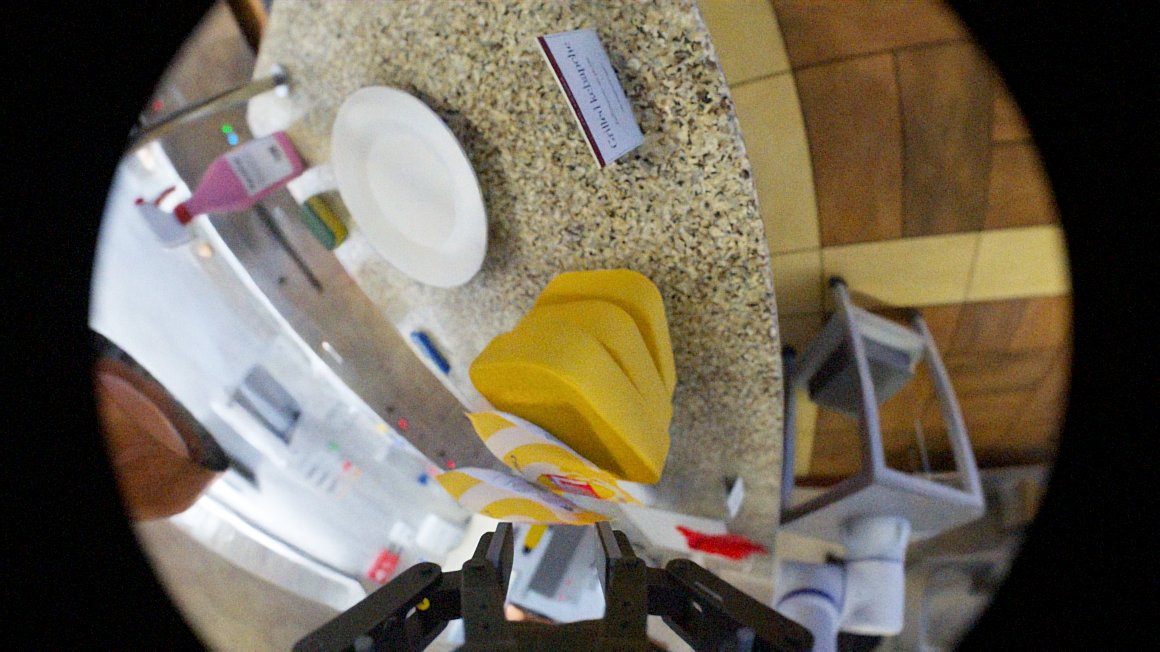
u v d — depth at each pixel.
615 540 0.124
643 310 0.286
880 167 0.723
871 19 0.476
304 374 1.680
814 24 0.559
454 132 0.285
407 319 0.611
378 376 1.803
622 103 0.210
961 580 0.782
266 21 1.012
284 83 0.291
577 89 0.181
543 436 0.257
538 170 0.285
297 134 0.364
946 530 1.169
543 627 0.072
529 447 0.250
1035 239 0.526
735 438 0.449
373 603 0.069
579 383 0.218
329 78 0.277
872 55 0.538
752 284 0.277
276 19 0.227
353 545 2.033
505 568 0.112
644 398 0.291
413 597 0.076
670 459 0.572
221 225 1.057
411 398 1.975
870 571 0.517
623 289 0.292
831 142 0.756
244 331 1.609
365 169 0.354
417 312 0.571
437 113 0.275
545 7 0.179
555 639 0.066
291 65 0.275
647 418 0.271
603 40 0.186
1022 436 0.917
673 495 0.696
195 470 0.134
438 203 0.352
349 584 1.832
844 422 1.481
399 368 1.924
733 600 0.076
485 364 0.253
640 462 0.266
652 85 0.198
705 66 0.175
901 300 0.946
